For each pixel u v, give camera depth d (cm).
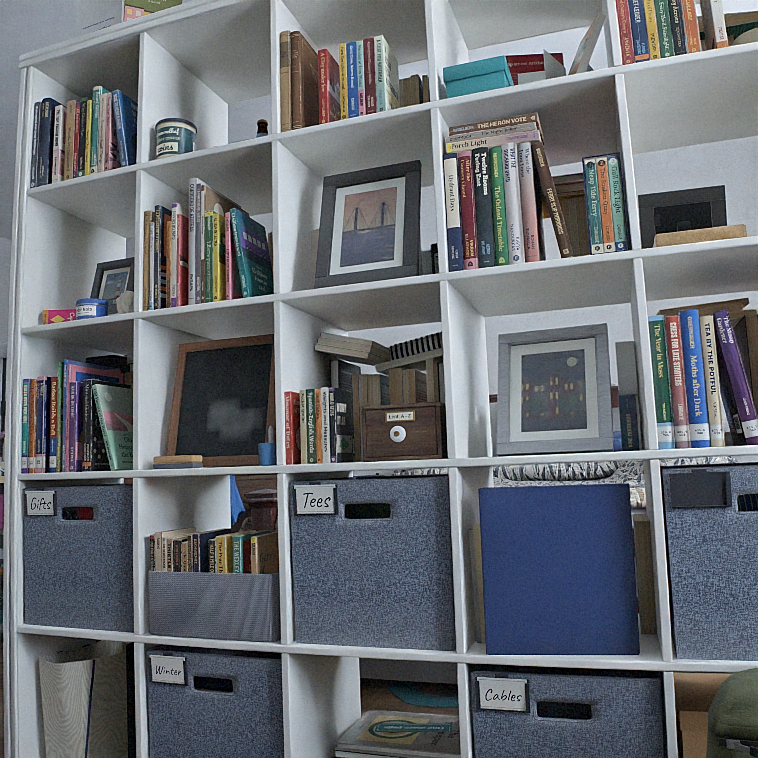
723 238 118.1
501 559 125.0
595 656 119.3
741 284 143.4
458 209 134.7
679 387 118.3
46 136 171.9
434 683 232.1
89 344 183.7
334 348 155.5
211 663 142.3
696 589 114.8
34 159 172.2
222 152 153.1
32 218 172.4
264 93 194.8
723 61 122.4
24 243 169.6
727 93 133.7
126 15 176.1
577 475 315.1
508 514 125.6
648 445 118.3
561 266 126.2
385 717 160.7
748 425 114.1
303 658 141.6
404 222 142.9
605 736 116.8
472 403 146.9
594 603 120.9
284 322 145.2
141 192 159.1
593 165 126.9
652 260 123.8
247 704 138.9
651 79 128.3
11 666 157.0
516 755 121.3
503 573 124.6
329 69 148.6
